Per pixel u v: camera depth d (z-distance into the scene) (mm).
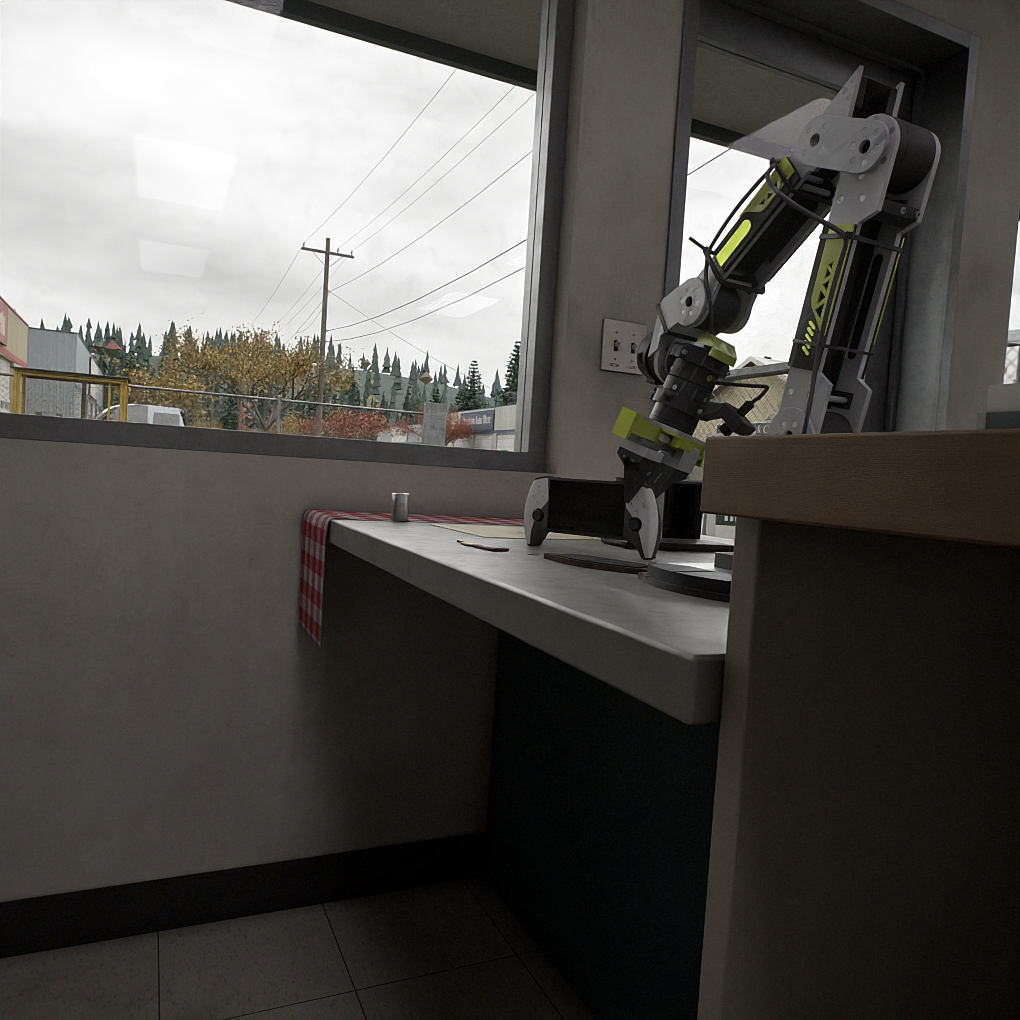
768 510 374
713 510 411
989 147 2251
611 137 1739
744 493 390
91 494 1364
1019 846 529
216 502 1450
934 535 295
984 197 2257
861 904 468
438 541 1018
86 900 1402
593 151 1723
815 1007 458
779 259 853
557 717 1450
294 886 1557
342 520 1285
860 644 452
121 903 1427
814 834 447
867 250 747
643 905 1184
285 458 1496
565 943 1392
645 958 1175
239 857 1513
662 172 1801
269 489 1488
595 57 1709
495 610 673
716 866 435
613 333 1770
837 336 770
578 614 546
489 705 1713
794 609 429
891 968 483
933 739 484
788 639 429
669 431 913
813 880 450
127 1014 1239
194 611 1447
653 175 1791
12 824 1349
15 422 1361
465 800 1705
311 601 1382
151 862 1447
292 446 1558
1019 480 267
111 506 1378
